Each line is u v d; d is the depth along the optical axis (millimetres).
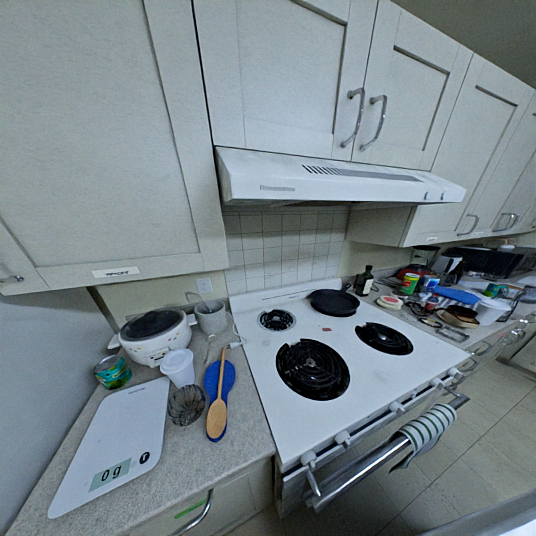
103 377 449
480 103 543
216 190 371
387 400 435
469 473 753
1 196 272
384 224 761
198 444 359
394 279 1260
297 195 321
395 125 468
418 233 721
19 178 271
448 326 717
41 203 291
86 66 249
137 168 316
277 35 308
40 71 237
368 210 819
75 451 353
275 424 391
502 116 604
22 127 251
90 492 290
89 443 355
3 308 350
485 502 676
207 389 461
